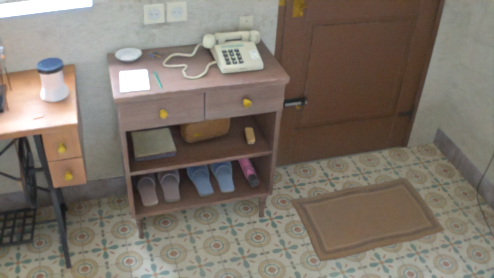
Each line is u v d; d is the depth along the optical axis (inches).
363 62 101.43
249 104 78.86
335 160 114.66
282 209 101.42
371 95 107.33
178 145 89.34
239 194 93.88
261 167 97.08
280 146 108.00
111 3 78.91
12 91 74.80
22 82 76.99
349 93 105.20
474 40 102.38
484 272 90.06
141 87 74.25
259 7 87.16
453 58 107.54
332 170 111.81
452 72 109.95
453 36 103.82
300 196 104.68
